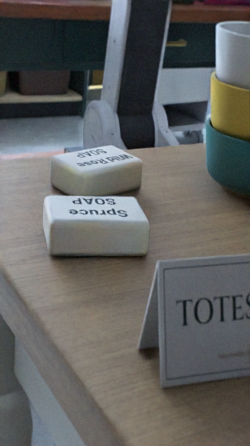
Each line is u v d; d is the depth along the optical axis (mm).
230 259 417
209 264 412
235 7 2146
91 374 408
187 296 407
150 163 775
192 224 628
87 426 398
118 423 371
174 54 2095
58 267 525
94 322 459
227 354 417
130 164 677
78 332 447
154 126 1810
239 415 389
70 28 1895
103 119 1750
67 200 568
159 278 400
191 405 392
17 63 1848
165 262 402
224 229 625
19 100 3957
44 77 4042
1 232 571
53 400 606
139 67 1738
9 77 4139
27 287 493
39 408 637
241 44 649
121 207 567
